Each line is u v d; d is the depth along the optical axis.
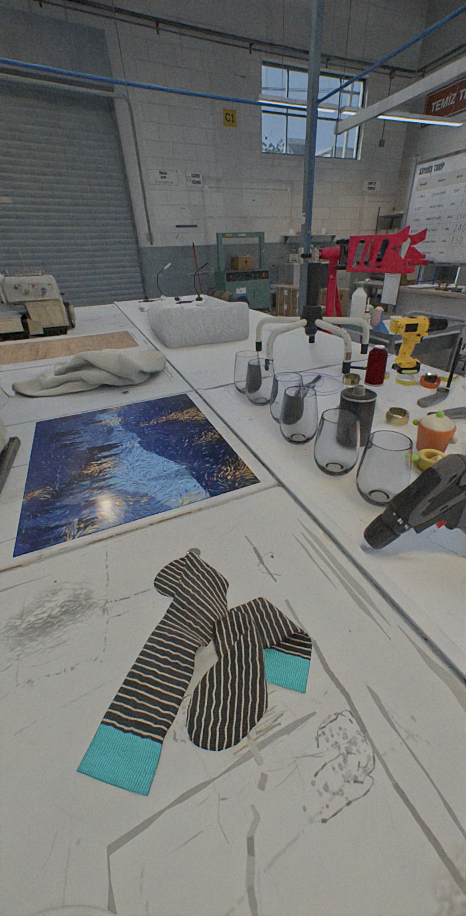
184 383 1.140
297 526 0.552
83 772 0.297
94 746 0.311
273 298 7.433
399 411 0.906
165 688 0.349
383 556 0.509
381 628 0.401
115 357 1.060
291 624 0.385
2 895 0.249
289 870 0.252
